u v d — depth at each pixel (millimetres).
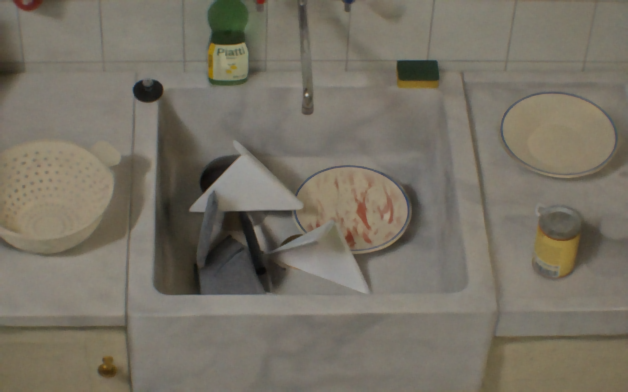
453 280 2844
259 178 2919
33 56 2982
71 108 2944
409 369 2769
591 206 2855
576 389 2881
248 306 2650
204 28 2956
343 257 2908
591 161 2899
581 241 2800
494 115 3008
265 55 3012
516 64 3058
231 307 2647
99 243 2728
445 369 2774
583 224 2826
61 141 2748
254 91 3011
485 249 2756
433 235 2999
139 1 2901
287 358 2729
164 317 2635
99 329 2690
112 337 2707
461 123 2960
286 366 2745
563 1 2948
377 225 3012
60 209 2771
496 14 2964
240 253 2831
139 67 3017
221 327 2660
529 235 2808
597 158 2900
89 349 2728
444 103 2997
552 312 2675
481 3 2943
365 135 3101
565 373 2844
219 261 2904
